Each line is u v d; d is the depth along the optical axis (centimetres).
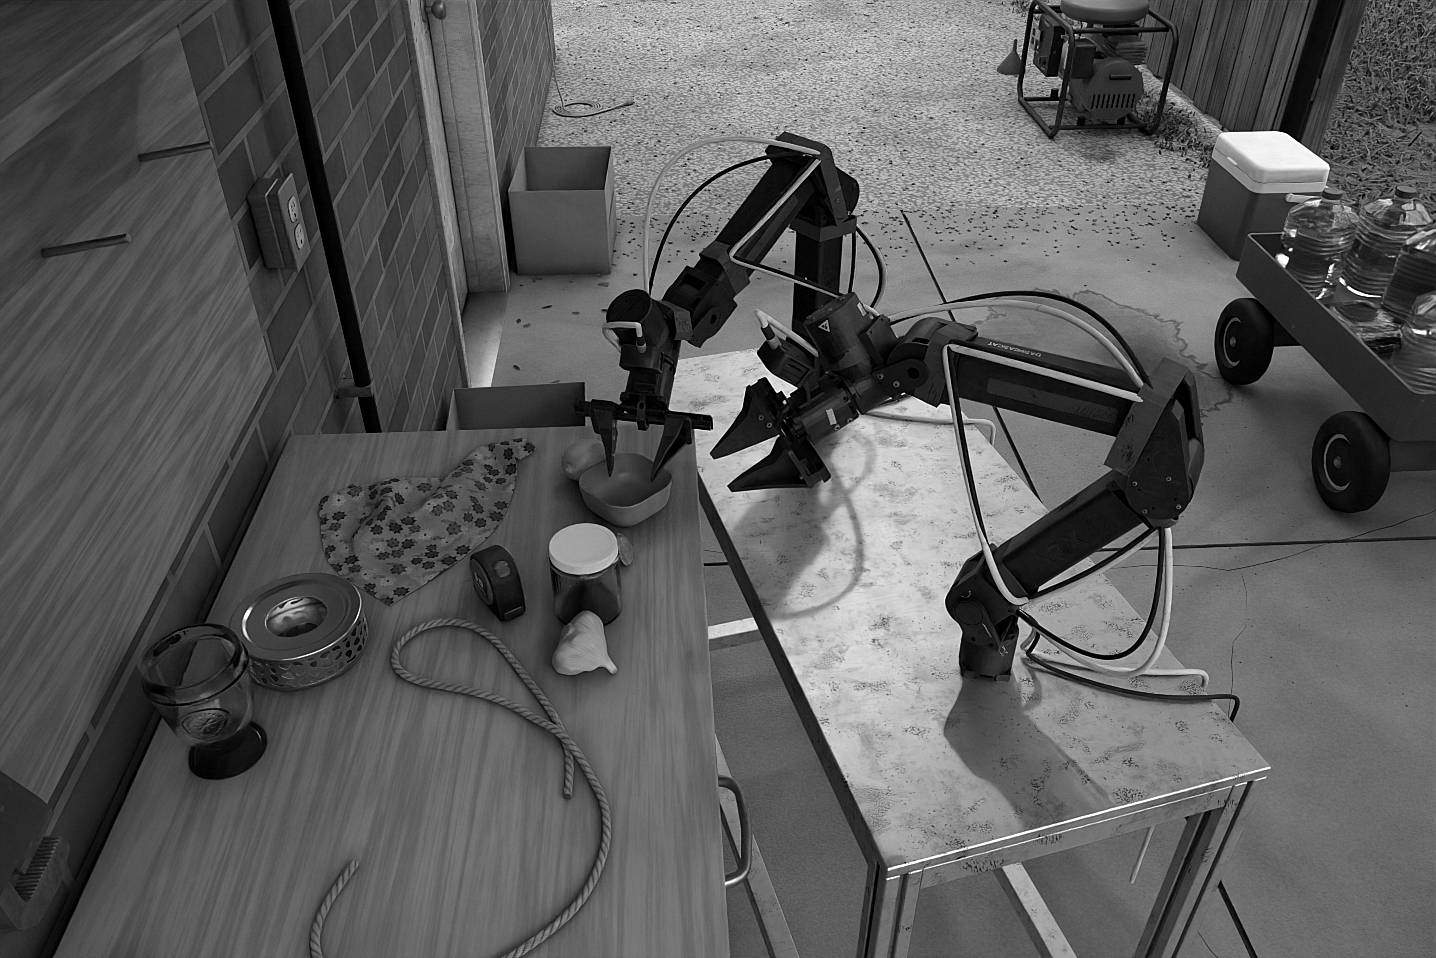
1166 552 105.4
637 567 128.9
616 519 132.2
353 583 126.6
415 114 246.0
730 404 175.1
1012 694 125.9
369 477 143.3
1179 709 124.0
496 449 145.5
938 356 106.9
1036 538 114.1
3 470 85.7
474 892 94.9
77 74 70.2
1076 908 188.9
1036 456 296.1
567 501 139.1
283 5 146.0
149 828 100.2
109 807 104.2
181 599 120.9
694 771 105.2
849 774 116.9
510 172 399.4
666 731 109.2
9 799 74.4
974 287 375.8
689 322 138.7
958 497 155.5
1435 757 214.7
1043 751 119.3
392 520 130.6
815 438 115.5
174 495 115.1
